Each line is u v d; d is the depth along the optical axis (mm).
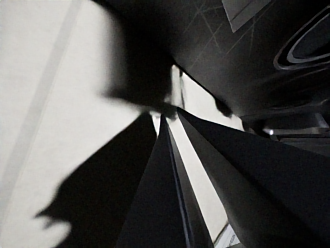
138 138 90
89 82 69
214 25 86
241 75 145
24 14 52
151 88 105
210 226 162
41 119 53
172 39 101
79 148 62
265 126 346
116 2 76
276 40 94
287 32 87
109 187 71
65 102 60
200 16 81
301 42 94
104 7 80
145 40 106
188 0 72
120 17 89
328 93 172
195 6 75
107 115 74
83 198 61
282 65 118
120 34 87
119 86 82
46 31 57
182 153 130
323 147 1046
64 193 56
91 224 62
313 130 344
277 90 166
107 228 68
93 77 71
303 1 68
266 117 336
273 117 330
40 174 51
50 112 55
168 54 119
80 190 60
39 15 56
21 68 50
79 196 60
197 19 83
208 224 158
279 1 69
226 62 124
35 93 53
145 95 99
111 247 68
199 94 179
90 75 69
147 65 105
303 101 194
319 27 82
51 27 59
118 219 73
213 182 54
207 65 131
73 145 60
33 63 53
